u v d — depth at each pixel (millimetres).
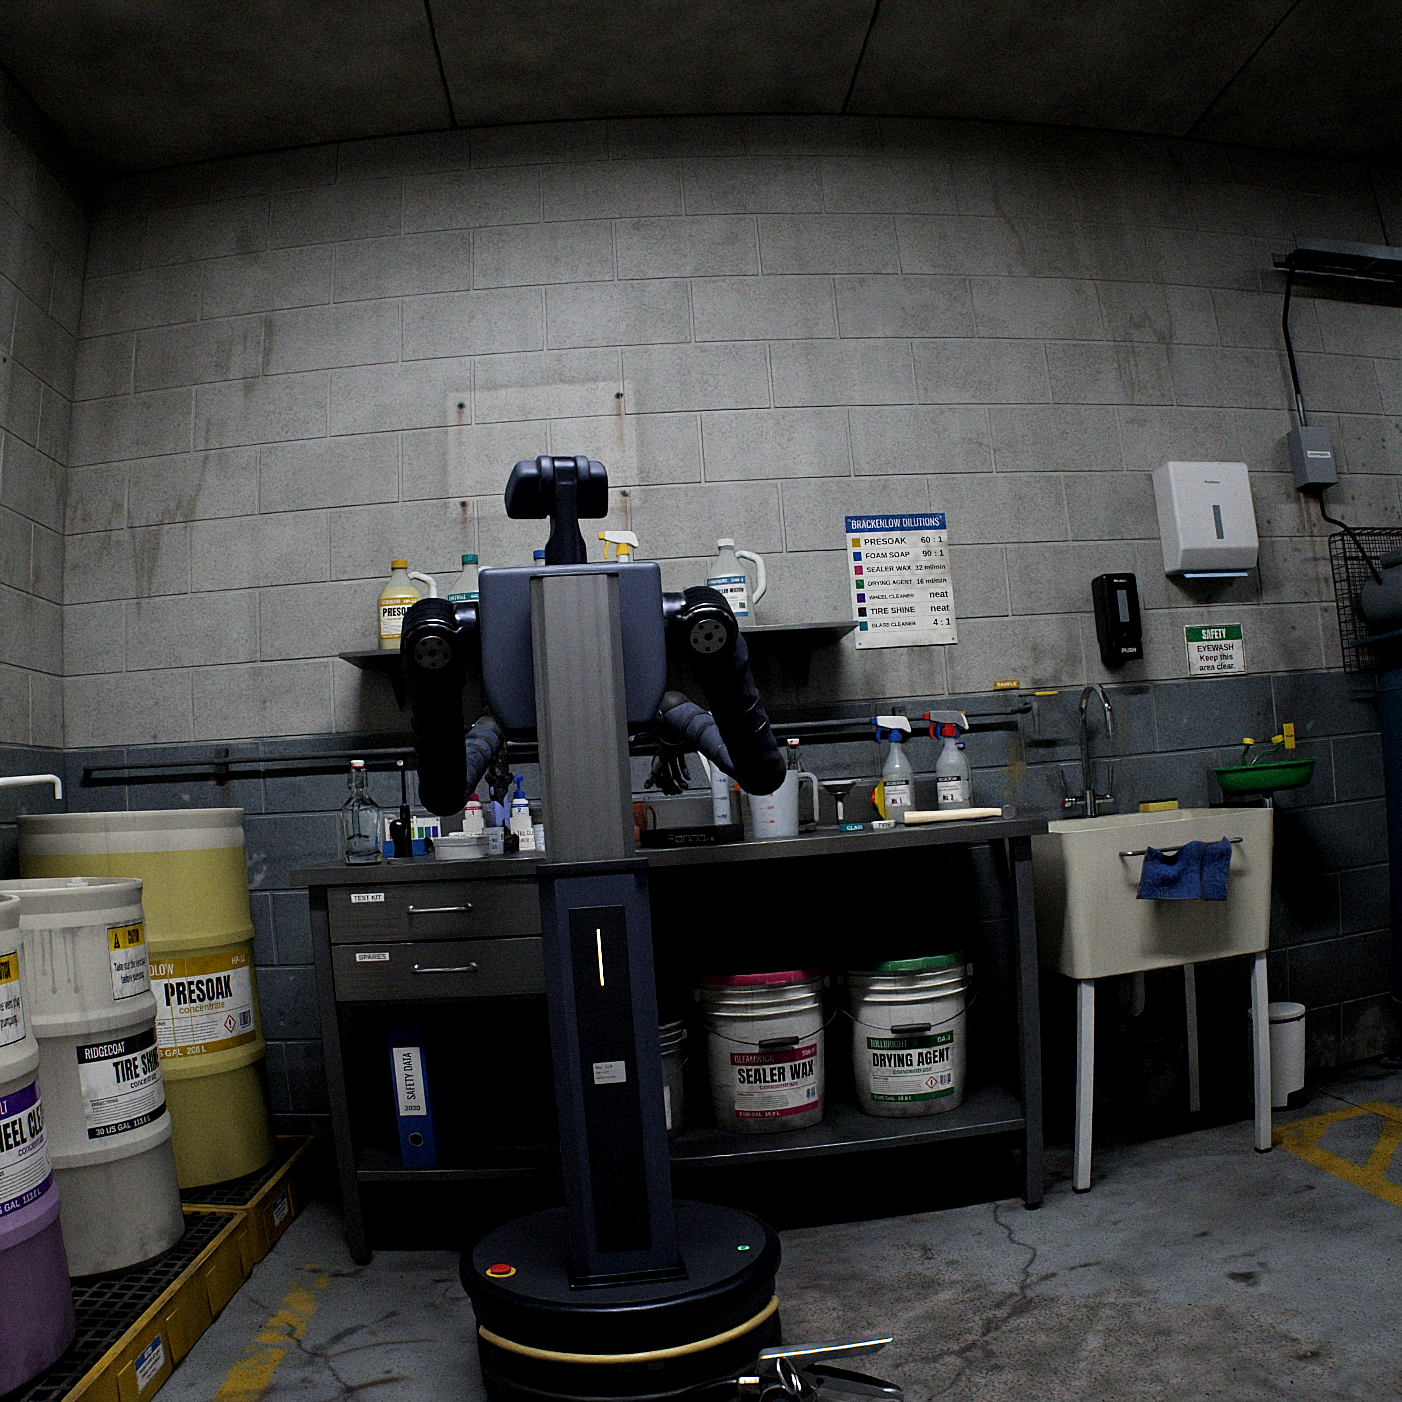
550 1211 1994
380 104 3016
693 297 3209
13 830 2631
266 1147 2575
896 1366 1754
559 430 3148
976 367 3247
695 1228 1876
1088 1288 1958
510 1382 1592
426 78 2918
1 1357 1365
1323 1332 1598
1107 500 3238
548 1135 2617
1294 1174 2337
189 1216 2205
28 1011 1610
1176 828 2545
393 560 3085
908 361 3234
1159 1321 1763
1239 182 3387
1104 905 2527
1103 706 2931
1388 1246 1857
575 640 1746
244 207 3150
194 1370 1750
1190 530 3108
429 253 3172
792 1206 2640
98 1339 1575
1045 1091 3070
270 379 3108
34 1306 1436
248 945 2658
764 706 3120
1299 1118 2726
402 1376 1783
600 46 2860
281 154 3174
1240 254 3357
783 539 3165
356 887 2370
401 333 3149
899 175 3293
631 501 3143
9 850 2599
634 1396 1539
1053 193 3325
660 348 3188
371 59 2783
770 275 3236
